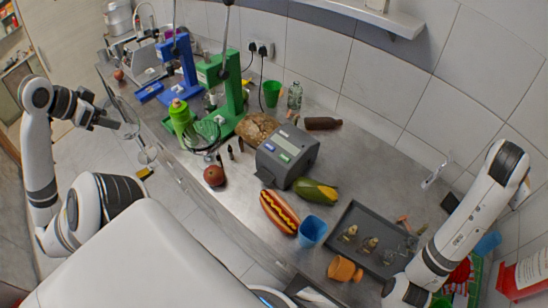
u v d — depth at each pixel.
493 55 0.398
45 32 1.233
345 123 0.920
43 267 1.048
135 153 1.904
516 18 0.288
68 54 1.586
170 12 1.348
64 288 0.089
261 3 0.849
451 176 0.712
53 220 0.238
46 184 0.274
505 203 0.217
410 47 0.580
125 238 0.122
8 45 1.740
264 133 0.768
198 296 0.104
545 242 0.309
